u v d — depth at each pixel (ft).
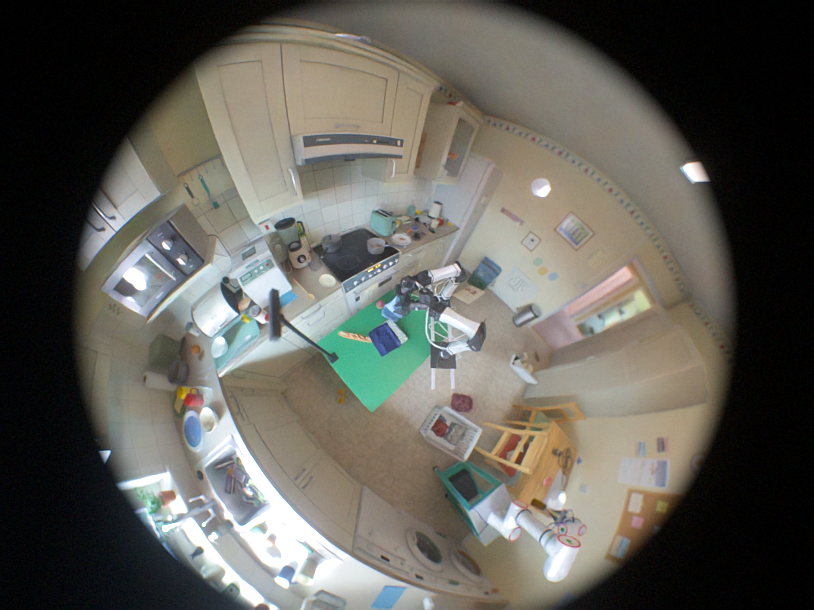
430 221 5.200
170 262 0.600
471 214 5.010
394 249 3.972
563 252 4.203
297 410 3.882
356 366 2.861
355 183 3.018
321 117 0.930
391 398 4.735
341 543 0.836
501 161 3.720
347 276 3.232
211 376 1.536
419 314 3.717
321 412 4.054
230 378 1.956
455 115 1.803
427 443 4.114
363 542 1.002
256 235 2.179
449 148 2.722
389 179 2.675
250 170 0.917
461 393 5.166
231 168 0.703
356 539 1.026
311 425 3.760
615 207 1.666
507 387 5.518
